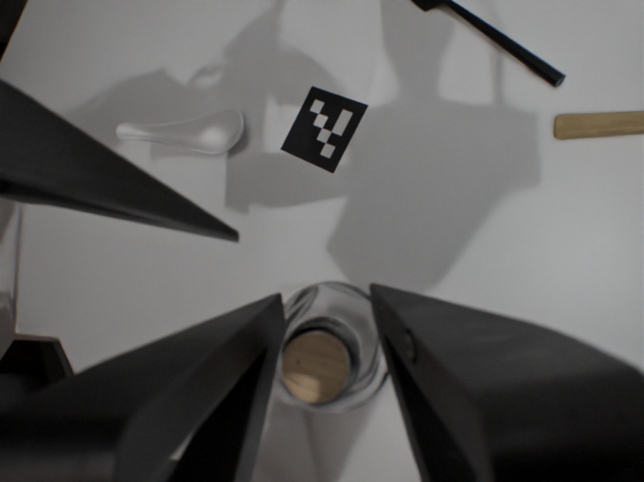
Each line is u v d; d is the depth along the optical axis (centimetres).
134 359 7.3
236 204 41.8
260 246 39.6
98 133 55.1
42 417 5.3
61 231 55.3
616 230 26.6
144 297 45.8
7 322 58.0
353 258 34.9
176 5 51.9
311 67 40.3
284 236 38.5
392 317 9.0
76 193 9.3
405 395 9.1
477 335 6.6
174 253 44.8
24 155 8.9
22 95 8.9
